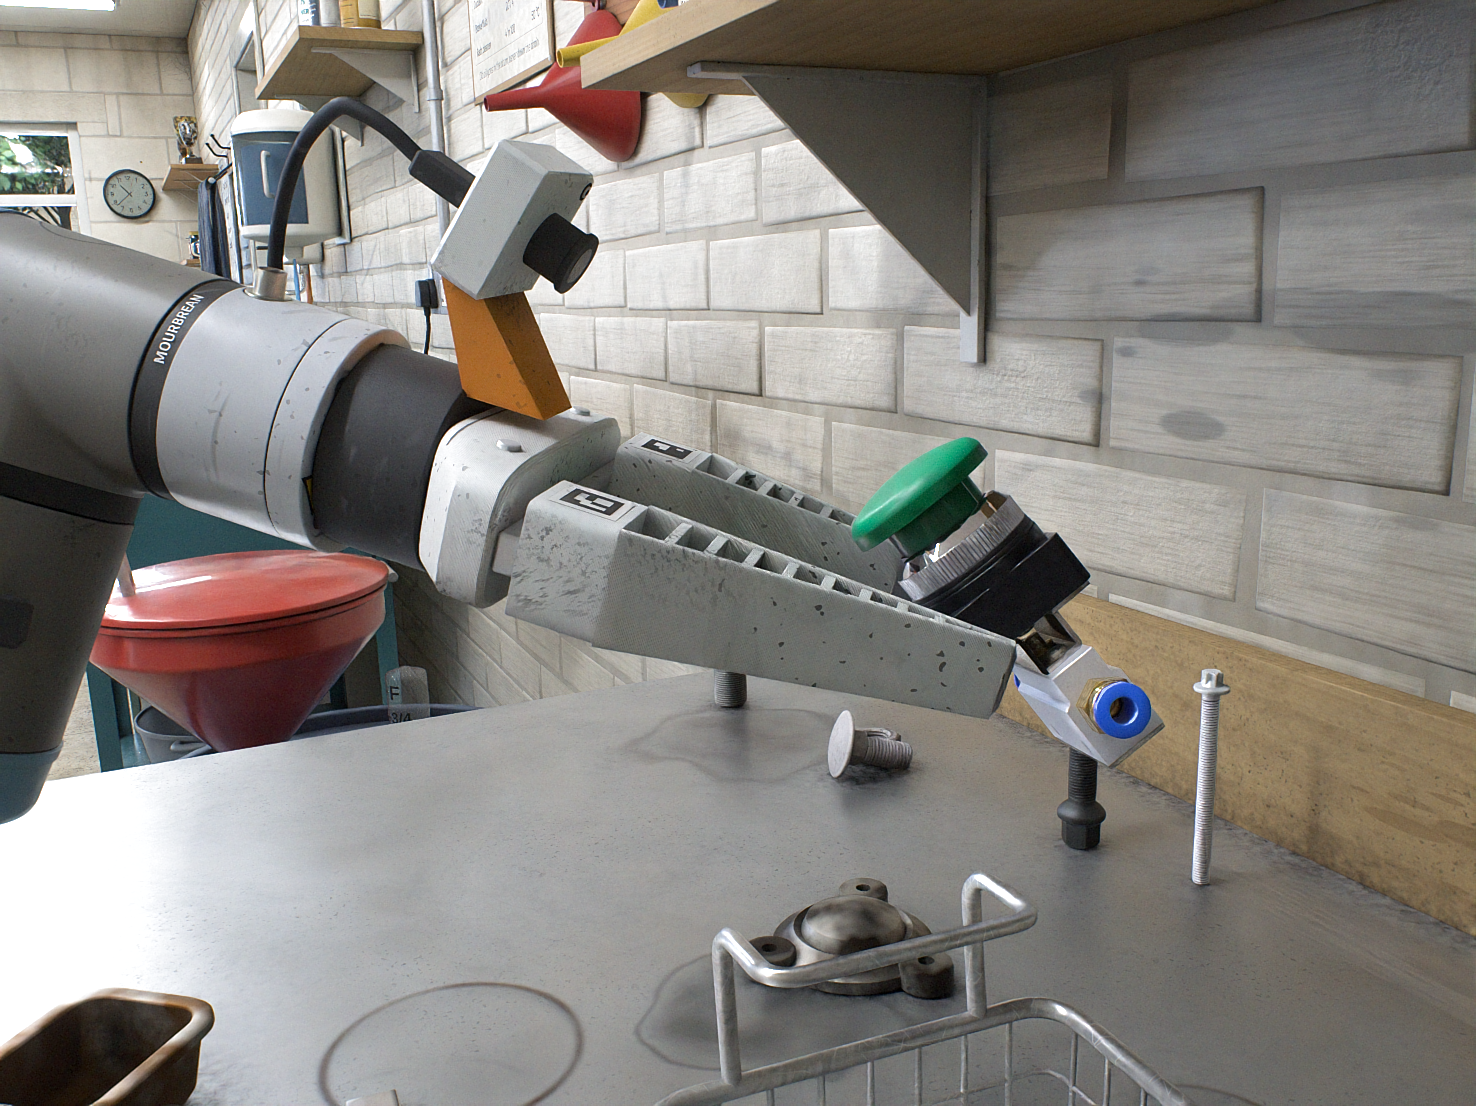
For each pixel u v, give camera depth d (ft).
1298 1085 1.445
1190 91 2.168
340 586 3.572
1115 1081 1.464
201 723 3.576
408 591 9.428
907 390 3.062
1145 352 2.339
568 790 2.357
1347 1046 1.515
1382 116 1.849
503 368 1.044
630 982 1.703
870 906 1.740
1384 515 1.930
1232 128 2.097
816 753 2.506
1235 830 2.108
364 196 9.117
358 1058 1.549
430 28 6.567
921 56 2.385
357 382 1.051
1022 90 2.570
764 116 3.553
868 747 2.358
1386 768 1.845
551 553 0.951
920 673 0.982
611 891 1.960
